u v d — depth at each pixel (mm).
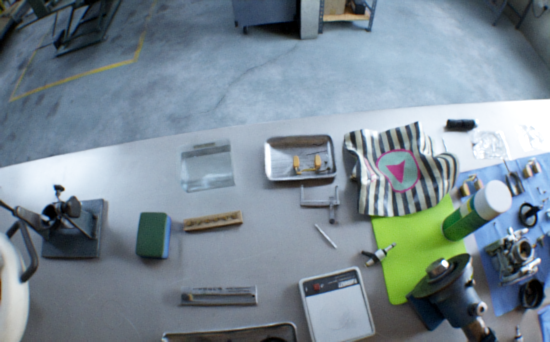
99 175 671
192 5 2545
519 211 594
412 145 647
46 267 548
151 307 525
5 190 647
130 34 2381
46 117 1945
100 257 571
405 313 516
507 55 2234
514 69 2142
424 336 490
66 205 468
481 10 2605
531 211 568
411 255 569
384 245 582
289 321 519
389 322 510
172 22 2419
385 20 2375
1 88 2216
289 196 643
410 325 503
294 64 2087
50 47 2451
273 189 651
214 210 629
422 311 495
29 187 653
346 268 567
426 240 583
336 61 2101
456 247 571
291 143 704
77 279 541
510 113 755
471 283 424
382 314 519
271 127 729
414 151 632
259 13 2029
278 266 571
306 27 2122
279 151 695
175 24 2399
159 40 2295
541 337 445
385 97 1935
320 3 2008
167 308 526
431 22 2398
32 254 279
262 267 571
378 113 747
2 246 272
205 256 581
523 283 517
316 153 691
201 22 2387
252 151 697
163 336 485
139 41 2312
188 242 594
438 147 697
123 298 530
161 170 676
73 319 494
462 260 455
